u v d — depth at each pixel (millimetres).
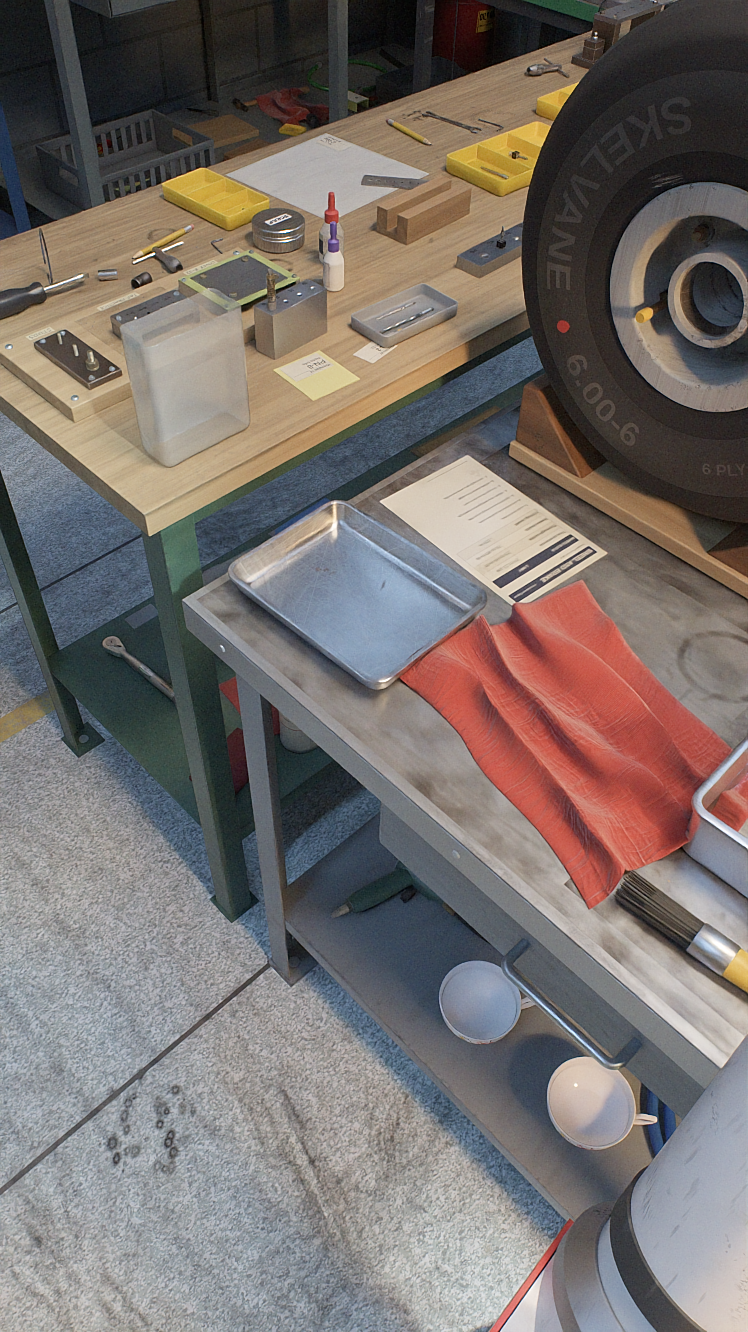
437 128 1480
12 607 2042
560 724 817
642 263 857
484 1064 1251
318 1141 1377
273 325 1035
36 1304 1247
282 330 1049
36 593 1565
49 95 3026
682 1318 426
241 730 1555
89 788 1754
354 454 2391
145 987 1518
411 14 3801
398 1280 1269
